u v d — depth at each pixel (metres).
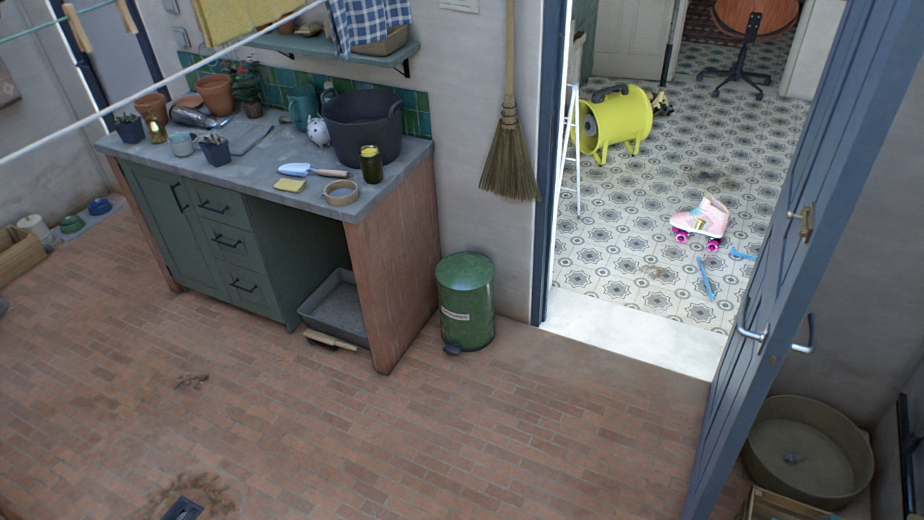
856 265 1.862
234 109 2.637
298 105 2.367
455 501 2.096
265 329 2.802
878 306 1.910
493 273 2.463
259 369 2.612
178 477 2.215
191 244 2.663
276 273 2.560
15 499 2.169
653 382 2.459
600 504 2.062
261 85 2.594
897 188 1.671
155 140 2.422
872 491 2.024
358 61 2.032
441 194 2.505
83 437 2.371
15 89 3.012
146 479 2.214
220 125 2.502
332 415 2.405
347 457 2.252
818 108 1.462
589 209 3.437
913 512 1.589
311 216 2.680
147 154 2.369
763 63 4.971
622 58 4.740
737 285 2.886
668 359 2.548
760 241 3.140
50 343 2.792
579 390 2.445
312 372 2.585
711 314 2.744
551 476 2.153
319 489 2.155
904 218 1.710
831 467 2.114
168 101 3.001
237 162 2.282
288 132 2.457
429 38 2.080
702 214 3.020
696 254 3.081
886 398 2.102
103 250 3.348
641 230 3.261
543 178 2.217
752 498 1.805
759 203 3.408
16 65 3.133
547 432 2.298
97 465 2.269
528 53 1.944
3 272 3.116
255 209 2.341
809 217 1.080
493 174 2.261
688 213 3.090
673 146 3.955
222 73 2.662
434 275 2.716
